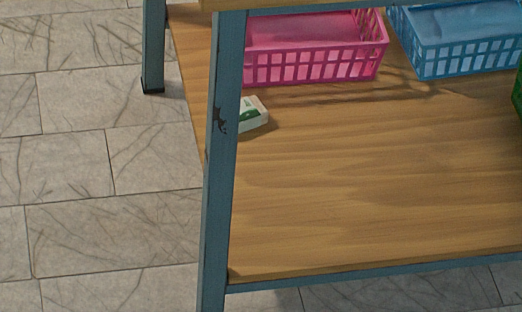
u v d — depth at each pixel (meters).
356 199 2.360
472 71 2.598
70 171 2.630
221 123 1.965
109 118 2.736
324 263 2.257
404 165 2.424
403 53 2.630
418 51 2.546
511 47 2.571
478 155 2.455
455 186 2.398
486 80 2.595
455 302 2.476
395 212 2.346
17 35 2.888
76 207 2.568
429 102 2.541
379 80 2.573
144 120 2.739
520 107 2.525
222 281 2.217
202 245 2.165
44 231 2.522
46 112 2.735
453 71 2.589
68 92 2.779
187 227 2.554
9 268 2.456
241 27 1.846
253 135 2.449
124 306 2.417
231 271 2.231
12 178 2.607
